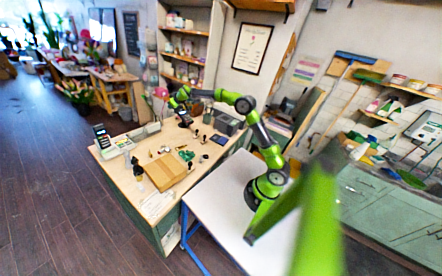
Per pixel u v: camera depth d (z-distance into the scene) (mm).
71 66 2034
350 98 1412
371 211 1171
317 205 123
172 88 1908
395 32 1058
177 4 1374
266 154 451
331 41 1329
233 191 604
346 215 1323
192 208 499
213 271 926
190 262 946
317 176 161
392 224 1110
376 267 1090
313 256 84
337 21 1245
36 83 2807
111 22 2255
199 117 1224
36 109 2033
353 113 1446
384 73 1144
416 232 1012
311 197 131
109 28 2343
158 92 1735
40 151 1415
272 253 418
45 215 945
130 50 2284
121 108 2339
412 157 1277
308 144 1853
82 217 1015
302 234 100
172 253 970
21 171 1166
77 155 1510
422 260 1052
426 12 918
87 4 2575
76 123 1989
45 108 2113
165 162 624
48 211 974
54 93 2609
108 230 992
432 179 1155
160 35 1529
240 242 431
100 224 1011
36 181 1136
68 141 1652
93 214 1057
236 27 1216
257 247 427
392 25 1052
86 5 2615
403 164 1310
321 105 1593
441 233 913
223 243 419
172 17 1392
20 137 1492
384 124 1324
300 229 108
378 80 1183
